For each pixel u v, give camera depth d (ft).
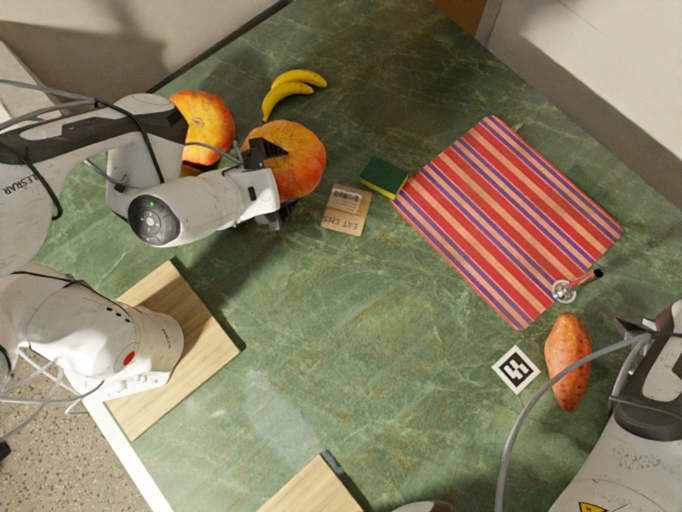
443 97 4.028
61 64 5.778
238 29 7.374
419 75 4.104
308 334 3.379
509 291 3.457
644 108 4.040
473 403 3.218
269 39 4.243
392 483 3.061
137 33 6.203
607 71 4.075
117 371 2.193
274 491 3.050
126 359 2.189
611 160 3.819
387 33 4.256
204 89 4.072
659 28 3.503
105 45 6.006
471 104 4.003
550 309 3.425
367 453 3.120
